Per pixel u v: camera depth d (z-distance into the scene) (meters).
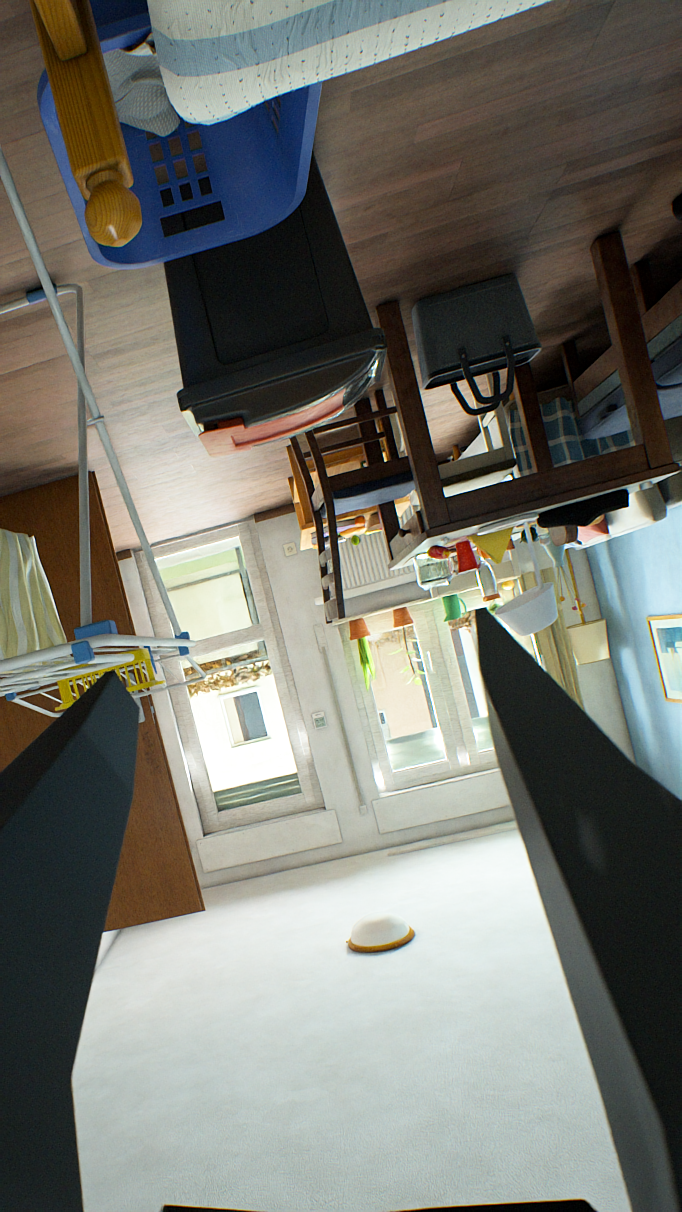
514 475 4.084
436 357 2.748
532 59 1.656
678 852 0.071
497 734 0.103
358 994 3.773
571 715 0.091
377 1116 2.797
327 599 3.736
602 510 2.741
